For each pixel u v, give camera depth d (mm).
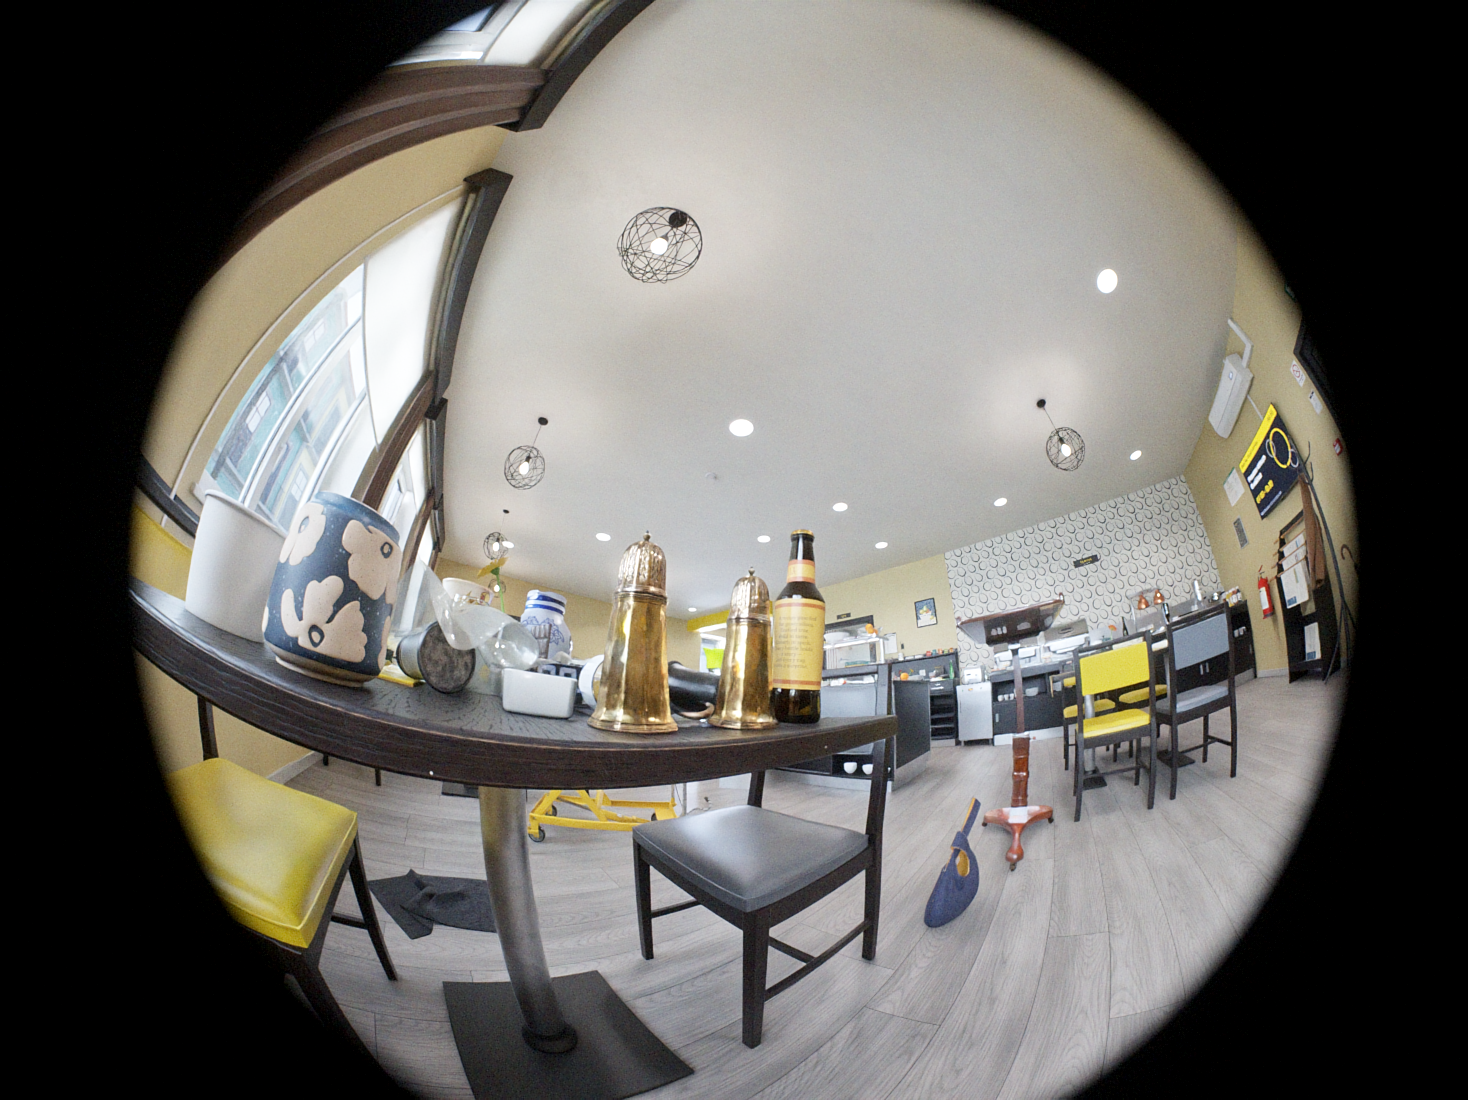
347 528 110
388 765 83
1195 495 1841
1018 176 568
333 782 692
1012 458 2752
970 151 560
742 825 712
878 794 673
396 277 611
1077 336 1339
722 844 585
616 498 3743
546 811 1343
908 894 816
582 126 557
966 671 3852
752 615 341
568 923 617
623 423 2653
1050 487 3070
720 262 1429
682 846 567
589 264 1346
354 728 76
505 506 3769
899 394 2284
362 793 790
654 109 551
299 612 78
